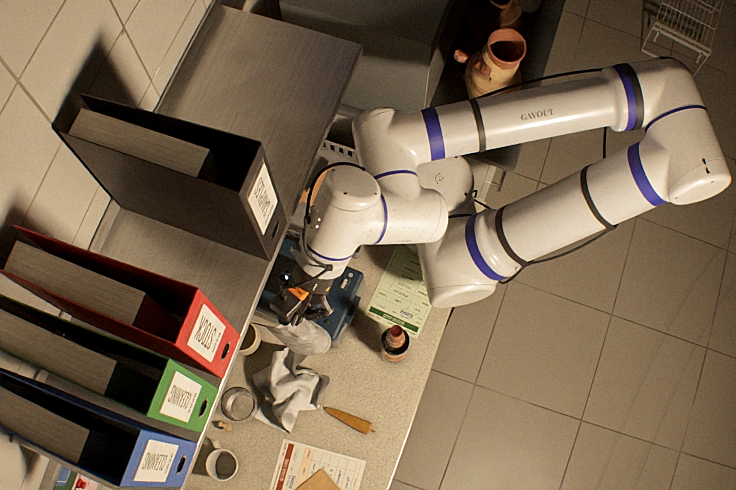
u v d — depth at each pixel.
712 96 2.989
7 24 0.829
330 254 1.327
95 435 0.933
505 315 2.715
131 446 1.086
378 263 1.990
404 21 1.573
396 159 1.377
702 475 2.538
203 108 1.379
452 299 1.741
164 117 1.027
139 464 0.929
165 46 1.291
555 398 2.628
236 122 1.370
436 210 1.378
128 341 1.251
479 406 2.620
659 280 2.754
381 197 1.332
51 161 1.055
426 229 1.375
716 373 2.649
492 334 2.695
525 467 2.557
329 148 1.984
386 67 1.702
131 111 1.041
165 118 1.029
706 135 1.336
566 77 3.002
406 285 1.972
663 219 2.825
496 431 2.595
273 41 1.421
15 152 0.951
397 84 1.758
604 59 3.030
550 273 2.761
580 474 2.548
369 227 1.314
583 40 3.056
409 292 1.967
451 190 1.744
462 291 1.693
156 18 1.217
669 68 1.377
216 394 1.218
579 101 1.387
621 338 2.690
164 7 1.230
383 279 1.976
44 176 1.050
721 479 2.532
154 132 1.029
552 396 2.630
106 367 0.933
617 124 1.414
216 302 1.272
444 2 1.588
